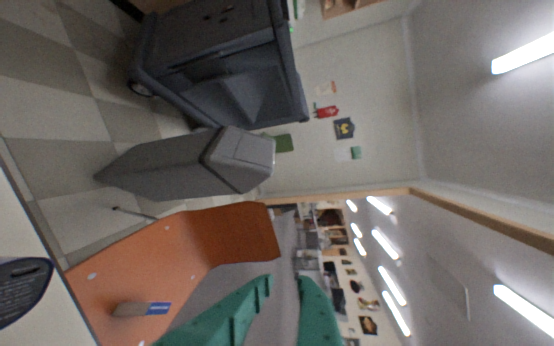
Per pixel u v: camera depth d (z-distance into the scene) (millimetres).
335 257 9228
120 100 904
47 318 145
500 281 1543
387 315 5796
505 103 1211
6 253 133
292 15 1358
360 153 2375
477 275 1779
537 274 1249
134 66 751
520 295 1394
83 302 333
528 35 1023
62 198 621
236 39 651
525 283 1342
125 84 950
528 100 1087
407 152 2252
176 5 1008
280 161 2656
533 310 1266
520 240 961
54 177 613
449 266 2177
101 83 832
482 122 1393
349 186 2482
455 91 1566
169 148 742
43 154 600
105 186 757
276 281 2631
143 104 1034
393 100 2158
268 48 701
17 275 89
